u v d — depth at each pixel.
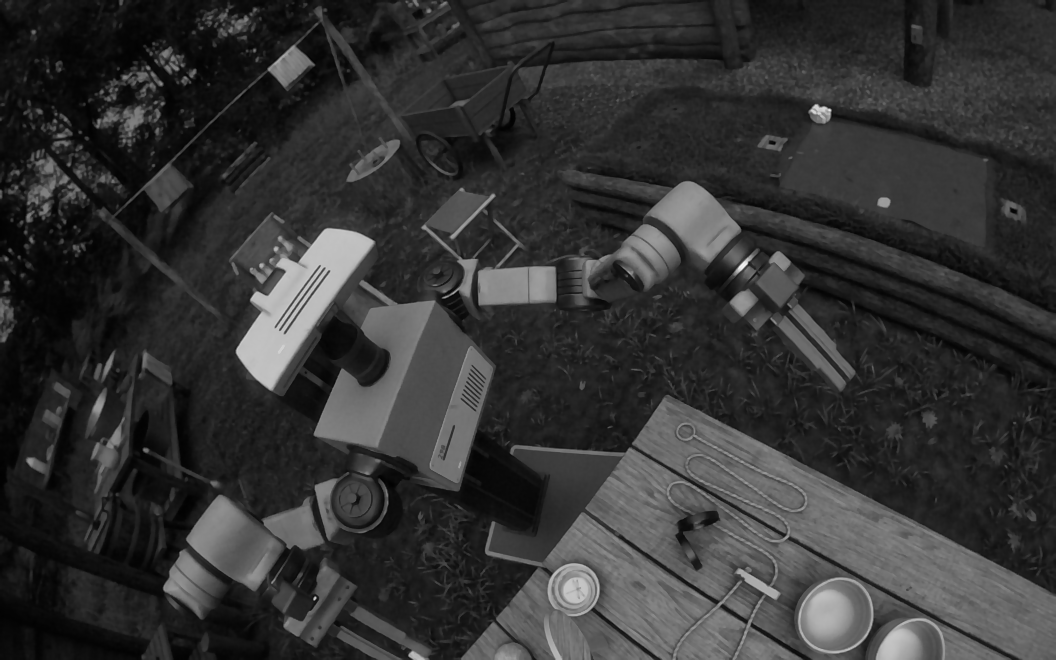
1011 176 1.083
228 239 6.165
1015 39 1.885
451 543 1.617
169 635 1.416
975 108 1.744
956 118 1.763
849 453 1.235
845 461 1.212
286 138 8.697
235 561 0.301
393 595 1.603
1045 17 1.862
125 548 1.556
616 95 3.225
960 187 1.177
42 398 2.028
